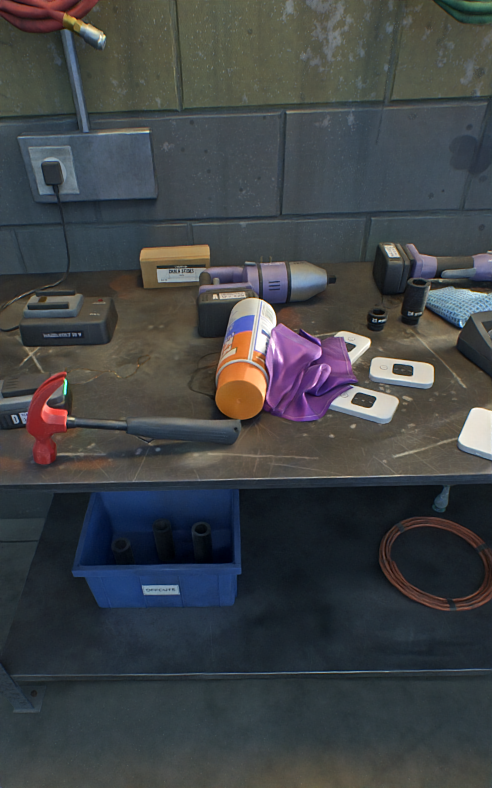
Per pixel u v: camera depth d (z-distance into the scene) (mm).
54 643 1258
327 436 719
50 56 914
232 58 915
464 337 847
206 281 984
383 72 928
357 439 712
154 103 962
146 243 1146
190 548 1451
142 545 1465
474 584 1336
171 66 923
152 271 1076
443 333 918
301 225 1117
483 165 1030
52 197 1041
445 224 1112
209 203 1086
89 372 864
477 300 908
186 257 1066
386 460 678
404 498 1569
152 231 1127
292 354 824
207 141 1006
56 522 1549
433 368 815
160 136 1000
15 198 1080
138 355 898
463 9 799
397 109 966
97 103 962
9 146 1012
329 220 1109
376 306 1003
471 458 675
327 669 1185
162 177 1051
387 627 1256
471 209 1093
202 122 984
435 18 876
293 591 1342
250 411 729
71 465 694
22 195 1075
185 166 1037
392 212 1099
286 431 730
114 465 691
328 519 1519
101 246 1150
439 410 753
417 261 989
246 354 730
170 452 706
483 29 885
